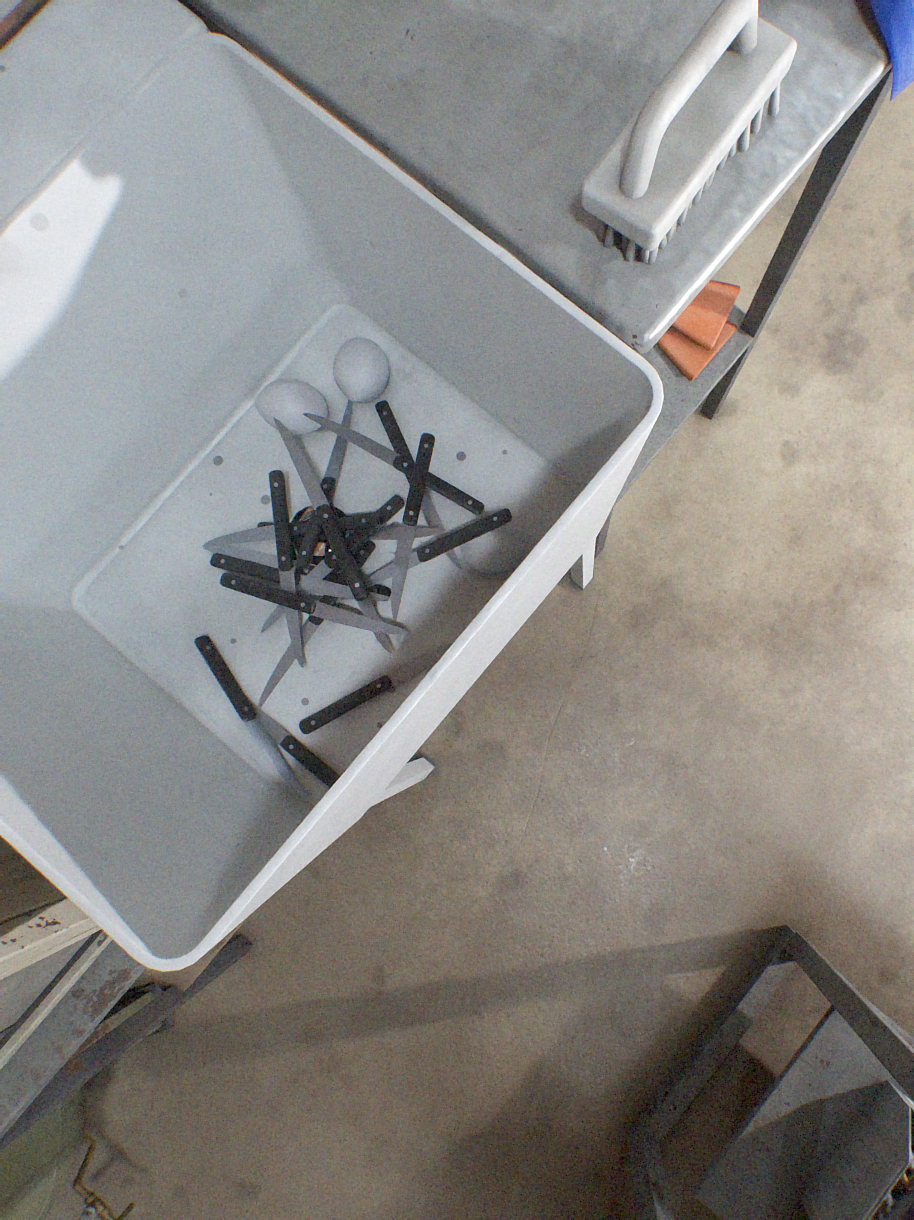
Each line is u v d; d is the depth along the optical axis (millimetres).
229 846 603
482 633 497
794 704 1307
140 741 645
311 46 509
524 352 592
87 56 510
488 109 503
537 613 1329
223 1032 1252
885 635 1320
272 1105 1238
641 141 403
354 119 507
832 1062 1037
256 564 768
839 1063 1036
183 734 712
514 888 1275
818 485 1352
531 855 1281
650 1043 1244
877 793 1289
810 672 1314
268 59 520
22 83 508
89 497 712
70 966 638
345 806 538
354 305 809
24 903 538
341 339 812
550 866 1279
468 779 1297
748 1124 1029
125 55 509
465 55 507
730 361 1048
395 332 788
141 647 774
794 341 1385
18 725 543
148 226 576
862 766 1294
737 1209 1016
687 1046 1243
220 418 788
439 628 774
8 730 530
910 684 1310
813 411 1369
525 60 507
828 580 1332
